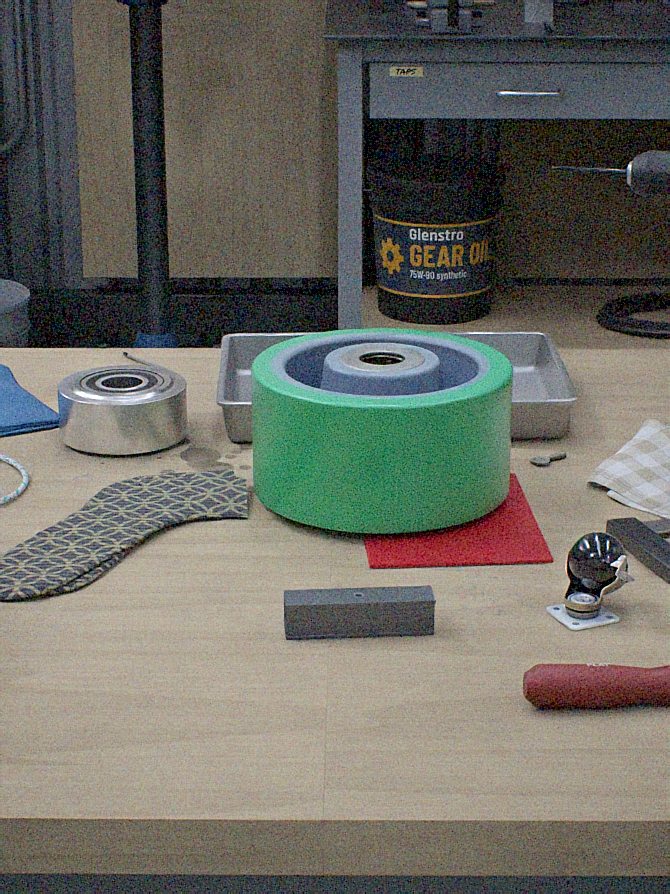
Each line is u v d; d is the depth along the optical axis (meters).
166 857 1.117
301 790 1.138
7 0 4.768
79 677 1.275
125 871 1.120
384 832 1.110
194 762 1.170
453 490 1.481
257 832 1.111
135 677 1.275
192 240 4.877
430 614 1.329
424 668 1.287
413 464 1.461
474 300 4.525
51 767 1.164
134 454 1.669
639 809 1.118
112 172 4.822
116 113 4.773
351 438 1.455
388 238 4.487
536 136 4.782
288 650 1.312
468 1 4.019
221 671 1.283
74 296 4.946
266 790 1.138
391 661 1.297
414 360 1.531
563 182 4.820
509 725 1.213
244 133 4.786
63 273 5.004
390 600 1.326
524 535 1.491
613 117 4.072
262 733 1.204
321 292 4.967
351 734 1.202
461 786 1.143
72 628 1.345
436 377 1.523
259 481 1.533
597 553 1.346
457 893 1.164
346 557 1.460
